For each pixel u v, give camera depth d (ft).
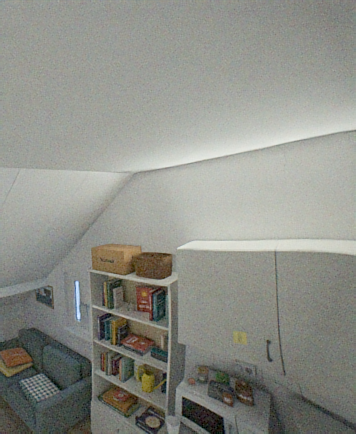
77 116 2.154
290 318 2.781
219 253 3.945
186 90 1.666
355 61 1.138
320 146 3.222
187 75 1.447
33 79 1.480
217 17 0.901
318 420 2.767
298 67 1.218
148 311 5.782
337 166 3.024
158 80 1.524
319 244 2.877
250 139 3.291
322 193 3.172
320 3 0.747
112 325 6.263
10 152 3.402
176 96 1.773
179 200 5.711
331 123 2.465
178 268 4.612
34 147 3.197
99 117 2.201
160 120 2.337
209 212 5.050
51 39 1.110
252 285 3.344
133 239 6.779
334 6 0.762
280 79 1.396
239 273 3.575
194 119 2.324
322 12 0.789
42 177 5.267
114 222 7.408
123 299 6.805
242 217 4.409
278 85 1.490
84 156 3.976
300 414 2.827
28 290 9.347
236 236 4.474
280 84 1.471
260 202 4.114
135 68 1.379
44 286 9.822
